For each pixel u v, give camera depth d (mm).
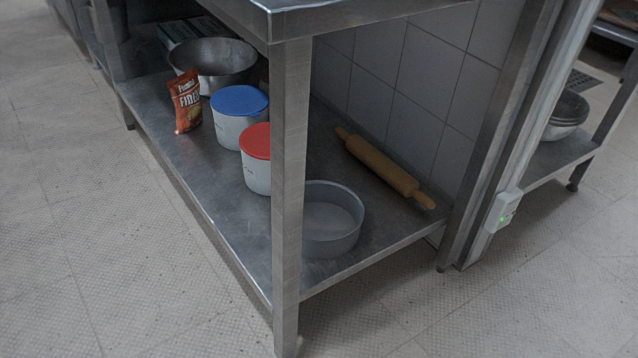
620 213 1599
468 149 1162
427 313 1236
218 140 1381
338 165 1346
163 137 1392
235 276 1287
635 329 1240
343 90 1526
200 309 1198
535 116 1016
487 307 1264
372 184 1291
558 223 1540
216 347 1120
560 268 1389
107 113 1854
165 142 1374
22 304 1172
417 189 1256
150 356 1091
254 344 1134
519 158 1098
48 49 2240
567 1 835
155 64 1843
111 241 1350
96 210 1441
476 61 1048
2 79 1999
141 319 1163
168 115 1484
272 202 747
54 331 1122
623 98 1411
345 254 1090
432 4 618
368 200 1240
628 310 1287
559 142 1519
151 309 1188
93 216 1421
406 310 1239
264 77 1466
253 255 1069
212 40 1653
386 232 1154
